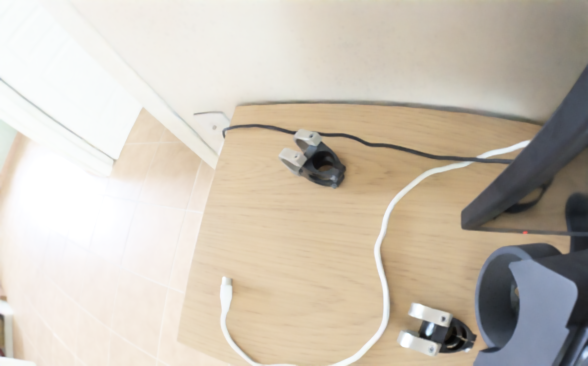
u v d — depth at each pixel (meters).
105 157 1.250
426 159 0.345
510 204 0.155
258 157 0.414
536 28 0.178
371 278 0.309
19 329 1.116
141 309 0.927
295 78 0.394
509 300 0.052
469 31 0.231
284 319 0.315
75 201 1.312
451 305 0.269
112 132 1.230
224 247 0.372
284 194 0.380
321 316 0.306
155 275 0.970
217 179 0.419
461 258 0.286
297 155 0.327
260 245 0.360
